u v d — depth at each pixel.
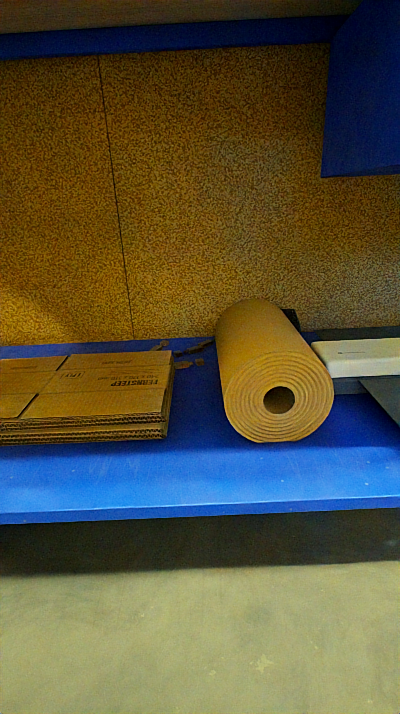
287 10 0.718
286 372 0.539
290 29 0.753
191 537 0.631
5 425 0.590
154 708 0.418
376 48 0.569
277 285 1.042
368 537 0.614
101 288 1.040
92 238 0.984
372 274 1.032
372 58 0.584
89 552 0.613
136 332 1.095
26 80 0.839
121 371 0.727
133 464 0.557
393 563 0.568
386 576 0.550
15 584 0.566
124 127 0.880
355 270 1.027
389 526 0.632
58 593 0.549
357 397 0.707
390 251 1.006
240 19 0.745
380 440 0.582
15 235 0.978
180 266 1.017
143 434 0.596
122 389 0.657
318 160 0.913
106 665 0.460
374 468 0.524
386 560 0.574
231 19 0.743
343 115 0.708
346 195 0.947
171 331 1.095
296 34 0.757
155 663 0.460
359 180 0.933
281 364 0.535
